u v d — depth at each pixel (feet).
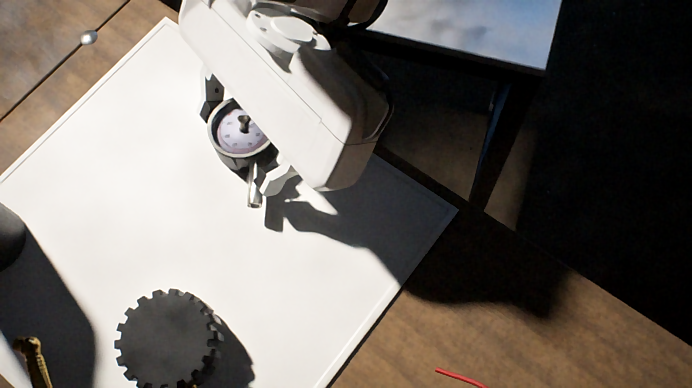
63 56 1.894
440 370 1.294
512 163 4.927
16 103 1.841
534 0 2.573
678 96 5.076
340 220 1.644
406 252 1.602
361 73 1.341
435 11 2.576
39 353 1.466
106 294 1.599
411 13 2.578
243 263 1.612
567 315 1.531
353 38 2.654
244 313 1.563
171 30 1.901
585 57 5.257
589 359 1.489
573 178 4.854
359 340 1.525
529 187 4.844
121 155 1.748
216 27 1.562
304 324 1.546
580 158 4.914
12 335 1.571
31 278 1.625
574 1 5.476
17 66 1.888
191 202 1.684
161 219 1.670
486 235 1.617
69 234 1.666
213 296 1.584
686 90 5.093
